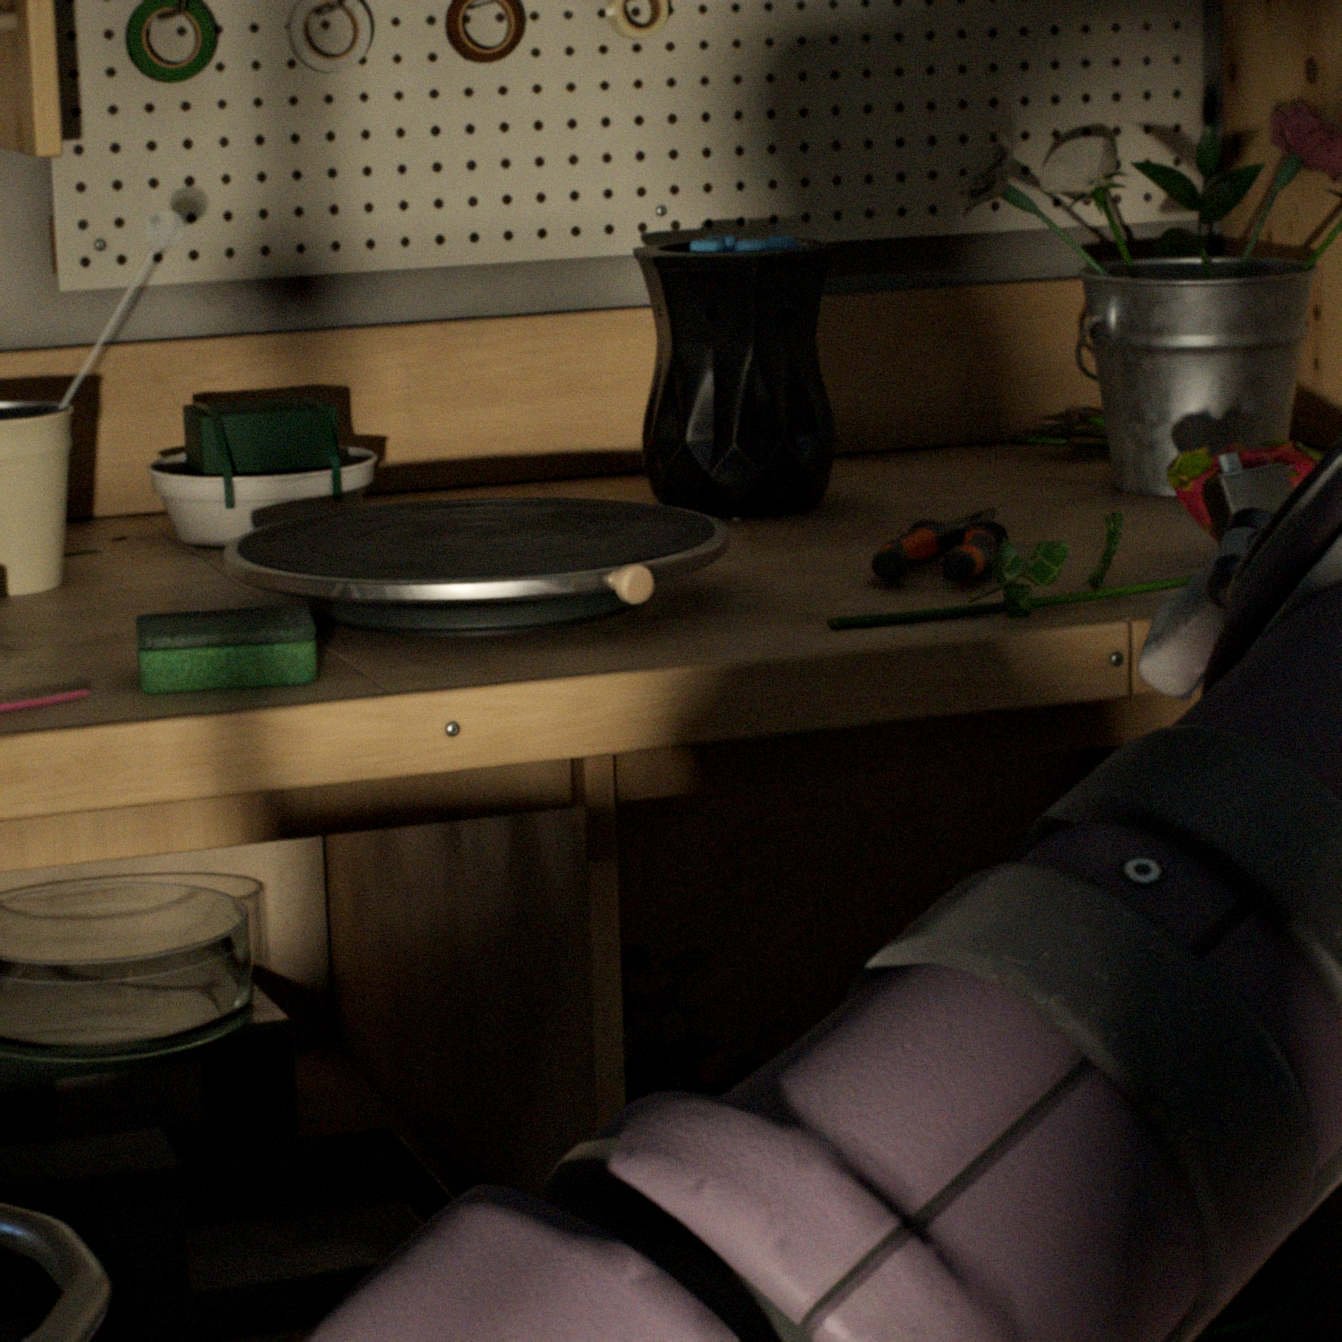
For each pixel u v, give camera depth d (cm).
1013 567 203.1
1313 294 261.7
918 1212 29.5
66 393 246.9
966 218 265.8
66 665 198.7
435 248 252.7
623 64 254.8
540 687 190.2
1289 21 261.0
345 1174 231.9
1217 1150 31.0
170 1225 212.3
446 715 188.7
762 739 203.4
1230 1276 31.5
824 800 272.2
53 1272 53.3
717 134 258.1
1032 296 269.8
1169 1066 31.0
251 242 248.3
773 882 272.0
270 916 259.2
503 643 200.9
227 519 234.0
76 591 221.5
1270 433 243.3
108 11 242.1
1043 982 31.2
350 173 249.7
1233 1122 31.1
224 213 247.3
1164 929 31.9
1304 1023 32.1
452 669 194.2
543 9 252.2
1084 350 272.1
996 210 266.5
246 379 250.9
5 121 236.1
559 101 253.8
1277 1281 247.2
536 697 190.2
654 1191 29.5
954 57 263.2
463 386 256.3
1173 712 211.9
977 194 239.5
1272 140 256.3
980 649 198.4
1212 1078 31.1
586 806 198.5
